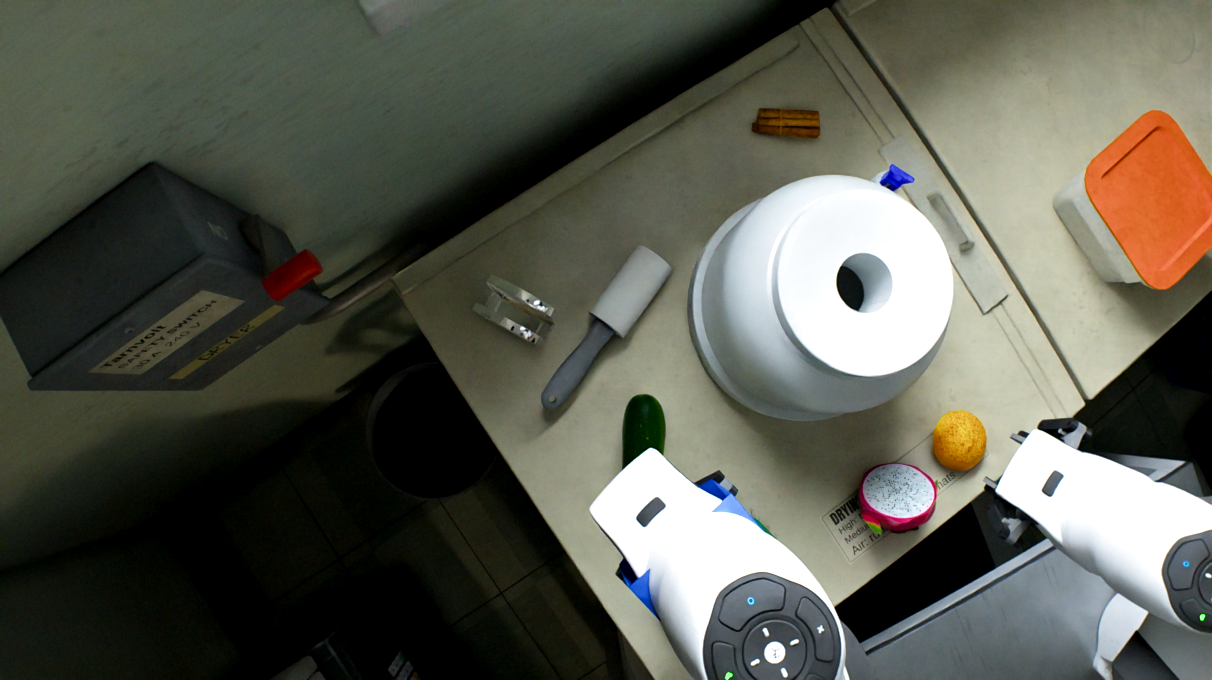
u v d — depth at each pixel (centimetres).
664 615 38.3
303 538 175.8
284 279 51.4
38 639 110.1
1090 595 98.8
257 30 41.9
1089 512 49.1
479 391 84.9
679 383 86.5
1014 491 53.9
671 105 87.9
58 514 104.0
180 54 39.3
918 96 91.5
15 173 38.1
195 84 42.5
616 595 84.1
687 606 34.9
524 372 85.4
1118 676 47.0
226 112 47.2
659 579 42.9
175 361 57.1
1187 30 95.7
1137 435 192.5
